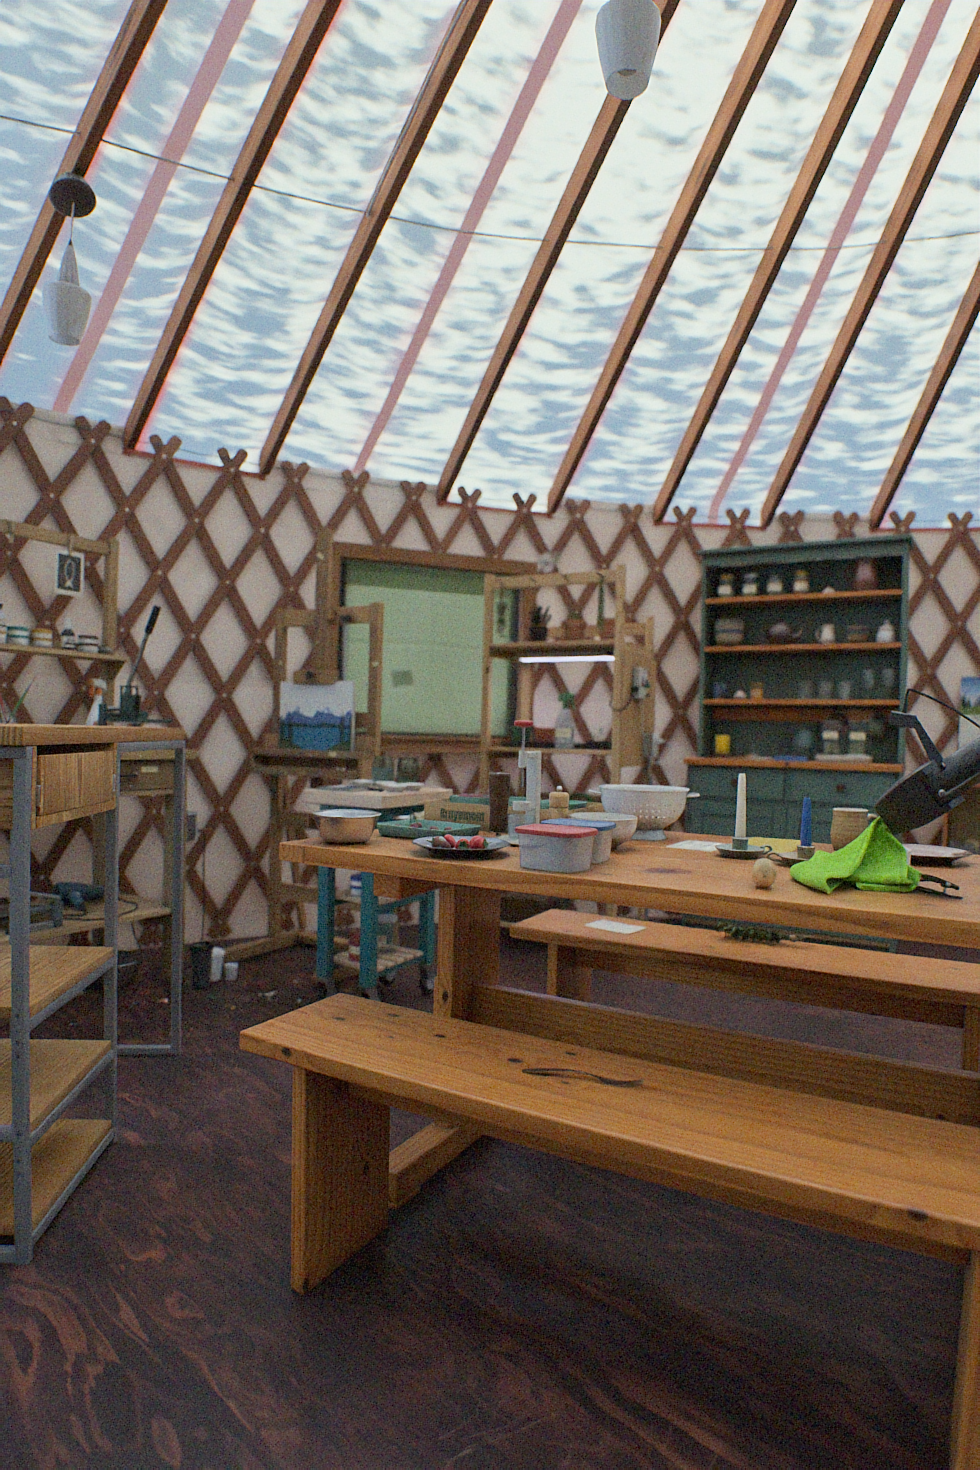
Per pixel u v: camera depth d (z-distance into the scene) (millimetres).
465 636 4300
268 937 3654
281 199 2677
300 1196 1407
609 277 3163
